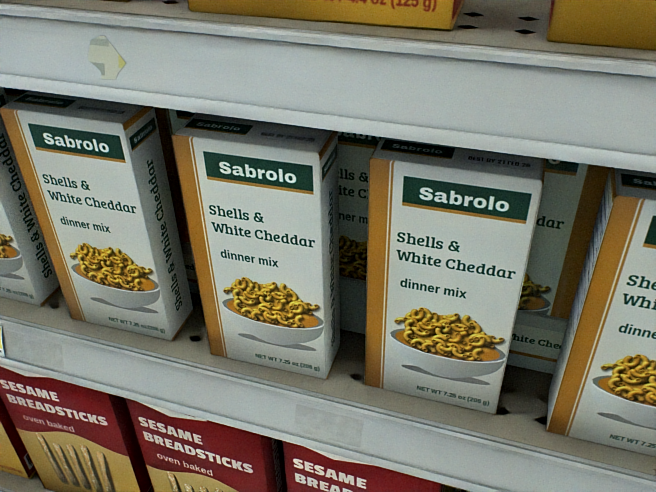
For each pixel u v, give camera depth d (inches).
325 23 11.80
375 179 13.65
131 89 12.93
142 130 15.66
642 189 12.17
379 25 11.60
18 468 28.06
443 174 13.08
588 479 15.67
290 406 17.74
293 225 14.89
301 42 11.44
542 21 11.66
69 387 22.64
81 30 12.86
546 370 17.80
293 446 20.36
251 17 12.17
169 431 22.02
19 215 18.77
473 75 10.85
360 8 11.49
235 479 22.34
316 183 14.03
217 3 12.23
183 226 19.50
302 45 11.57
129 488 25.82
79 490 27.15
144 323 18.96
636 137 10.38
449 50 10.71
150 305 18.39
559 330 16.87
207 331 18.04
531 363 17.83
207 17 12.22
